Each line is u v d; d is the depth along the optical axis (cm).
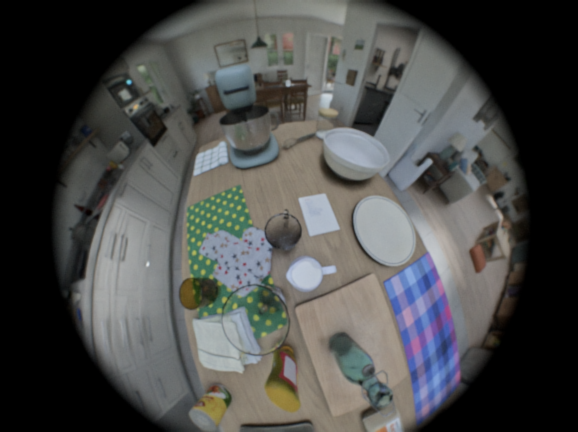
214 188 45.2
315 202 41.2
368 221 37.4
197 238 36.2
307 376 20.8
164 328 71.9
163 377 43.0
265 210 40.3
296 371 16.4
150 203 98.1
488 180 177.5
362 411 14.0
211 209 40.8
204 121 287.2
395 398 14.1
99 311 26.4
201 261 33.1
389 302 27.5
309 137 57.0
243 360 21.5
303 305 26.9
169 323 79.3
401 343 22.1
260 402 17.1
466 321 69.6
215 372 20.3
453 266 105.4
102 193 52.9
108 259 45.0
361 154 46.1
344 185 44.5
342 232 36.7
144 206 89.5
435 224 133.2
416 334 22.3
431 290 27.1
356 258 33.3
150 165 98.1
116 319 35.8
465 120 66.8
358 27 73.7
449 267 105.7
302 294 29.9
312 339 23.5
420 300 26.4
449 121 73.4
